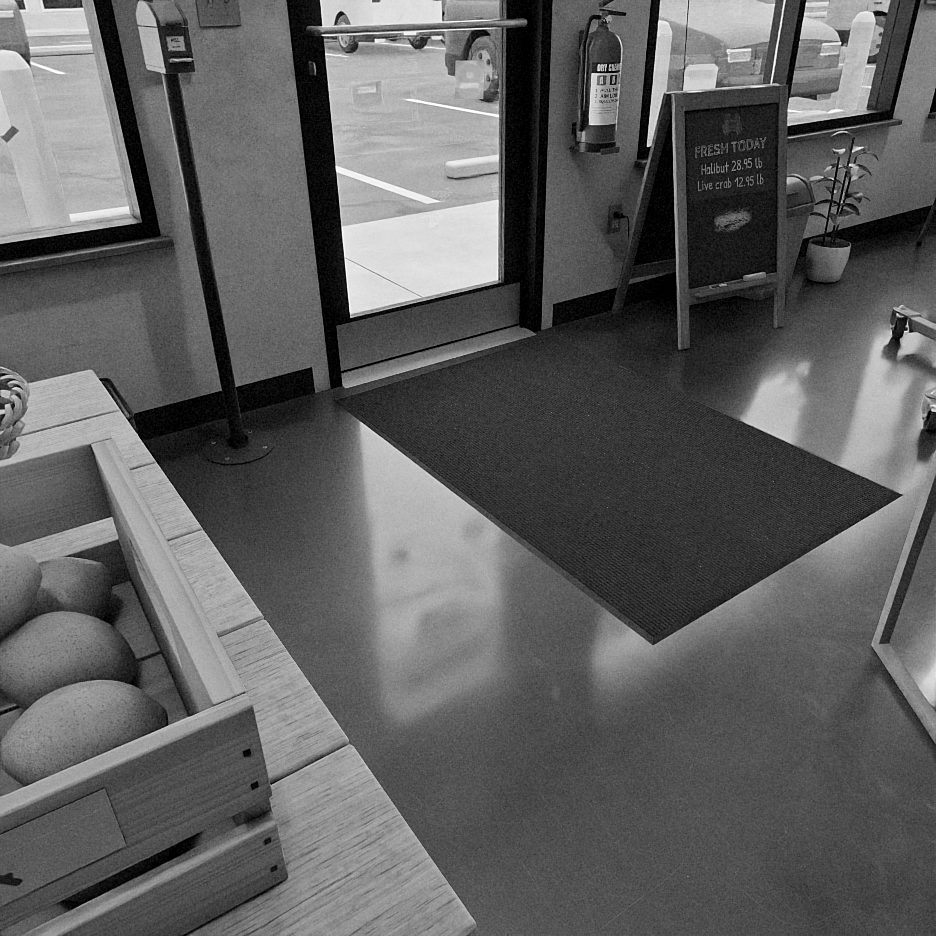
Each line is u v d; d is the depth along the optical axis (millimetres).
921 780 1437
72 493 525
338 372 2849
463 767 1471
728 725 1548
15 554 445
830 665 1680
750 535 2067
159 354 2463
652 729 1541
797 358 3049
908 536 1573
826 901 1250
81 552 546
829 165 3644
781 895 1259
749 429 2556
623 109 3090
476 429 2577
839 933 1207
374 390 2834
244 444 2481
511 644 1744
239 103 2292
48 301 2225
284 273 2584
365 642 1755
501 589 1903
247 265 2504
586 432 2552
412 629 1789
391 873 391
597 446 2474
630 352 3117
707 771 1458
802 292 3694
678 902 1251
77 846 308
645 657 1706
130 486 472
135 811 317
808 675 1657
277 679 501
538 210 3054
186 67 1901
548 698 1611
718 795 1415
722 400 2750
